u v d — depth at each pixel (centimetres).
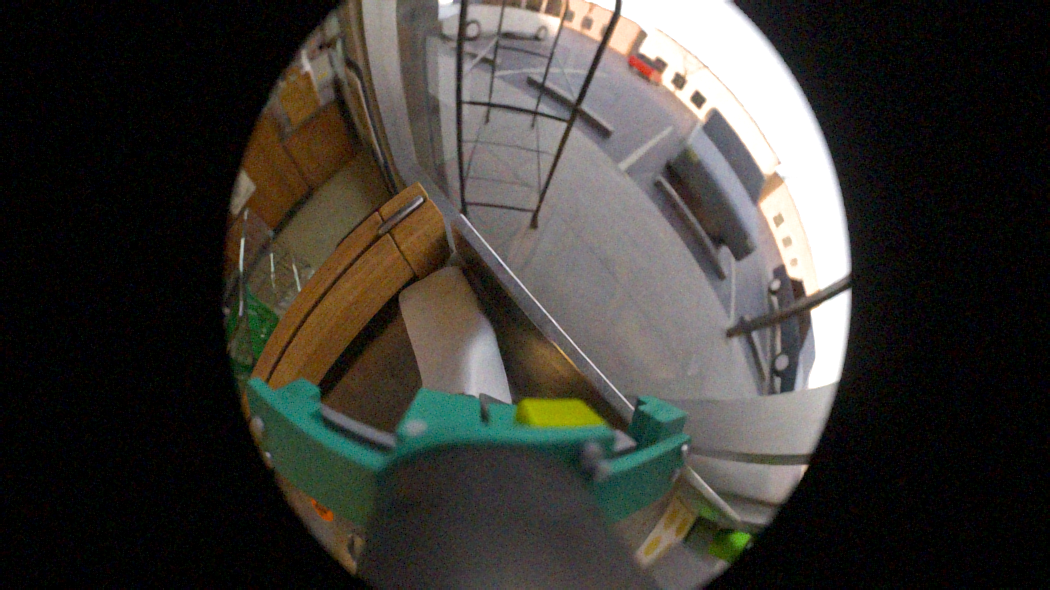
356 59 19.3
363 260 11.2
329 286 9.9
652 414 5.8
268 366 5.0
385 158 30.3
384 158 30.0
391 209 12.9
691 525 14.3
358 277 10.8
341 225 93.3
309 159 69.1
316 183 87.3
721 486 27.7
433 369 15.6
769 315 108.7
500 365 15.1
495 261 16.1
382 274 12.3
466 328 16.3
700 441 20.4
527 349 19.4
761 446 9.7
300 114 41.0
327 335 9.3
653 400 7.1
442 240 17.0
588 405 19.0
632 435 6.2
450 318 17.2
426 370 15.6
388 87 31.0
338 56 33.1
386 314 17.8
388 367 14.9
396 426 13.3
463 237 16.1
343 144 91.8
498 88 195.2
